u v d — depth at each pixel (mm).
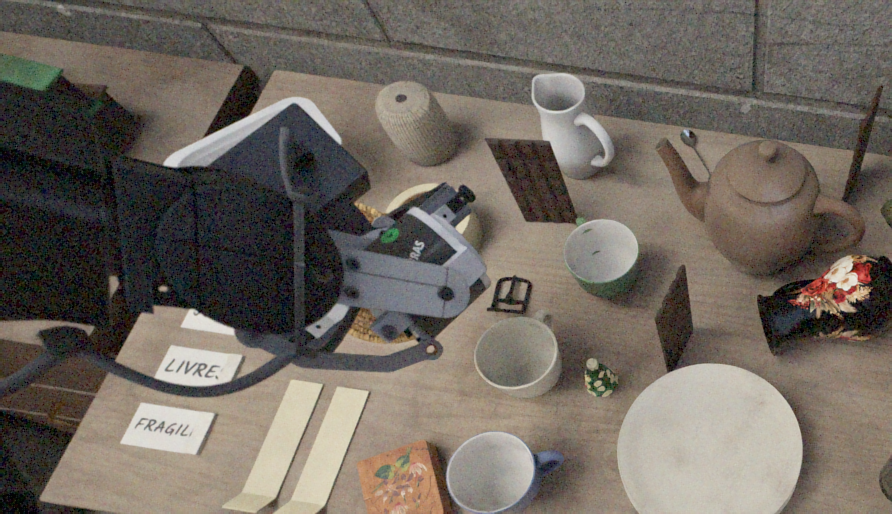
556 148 671
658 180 727
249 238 236
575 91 657
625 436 583
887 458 621
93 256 210
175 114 716
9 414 1139
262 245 240
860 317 588
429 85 779
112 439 605
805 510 601
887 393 645
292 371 634
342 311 380
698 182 644
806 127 751
